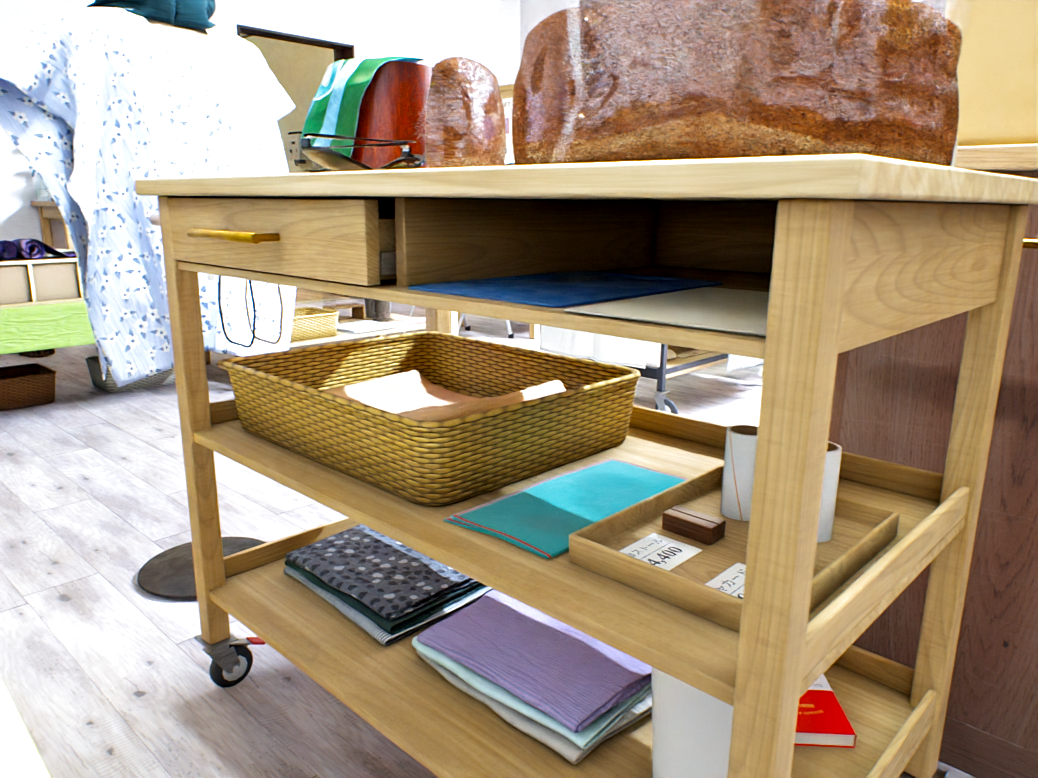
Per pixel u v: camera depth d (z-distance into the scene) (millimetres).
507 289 774
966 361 872
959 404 884
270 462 1054
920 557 778
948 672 953
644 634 643
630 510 831
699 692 728
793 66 588
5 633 1481
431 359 1471
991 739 1109
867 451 1163
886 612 1184
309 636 1122
